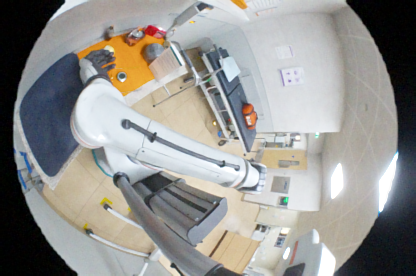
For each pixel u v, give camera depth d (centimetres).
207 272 8.2
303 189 254.0
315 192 219.9
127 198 28.9
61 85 17.3
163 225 19.6
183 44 133.8
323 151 267.7
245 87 215.8
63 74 16.9
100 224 72.2
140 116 14.6
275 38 124.9
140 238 107.2
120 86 41.1
